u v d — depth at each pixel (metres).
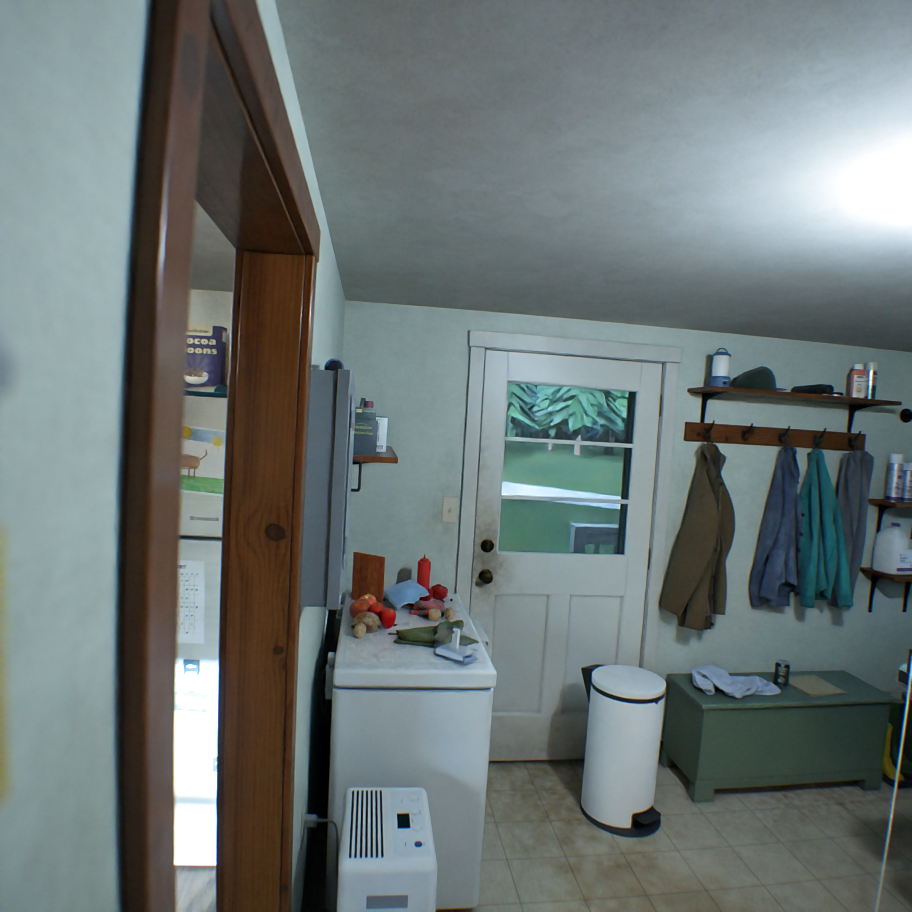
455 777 1.974
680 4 0.721
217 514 2.044
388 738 1.940
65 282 0.302
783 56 0.803
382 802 1.723
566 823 2.548
